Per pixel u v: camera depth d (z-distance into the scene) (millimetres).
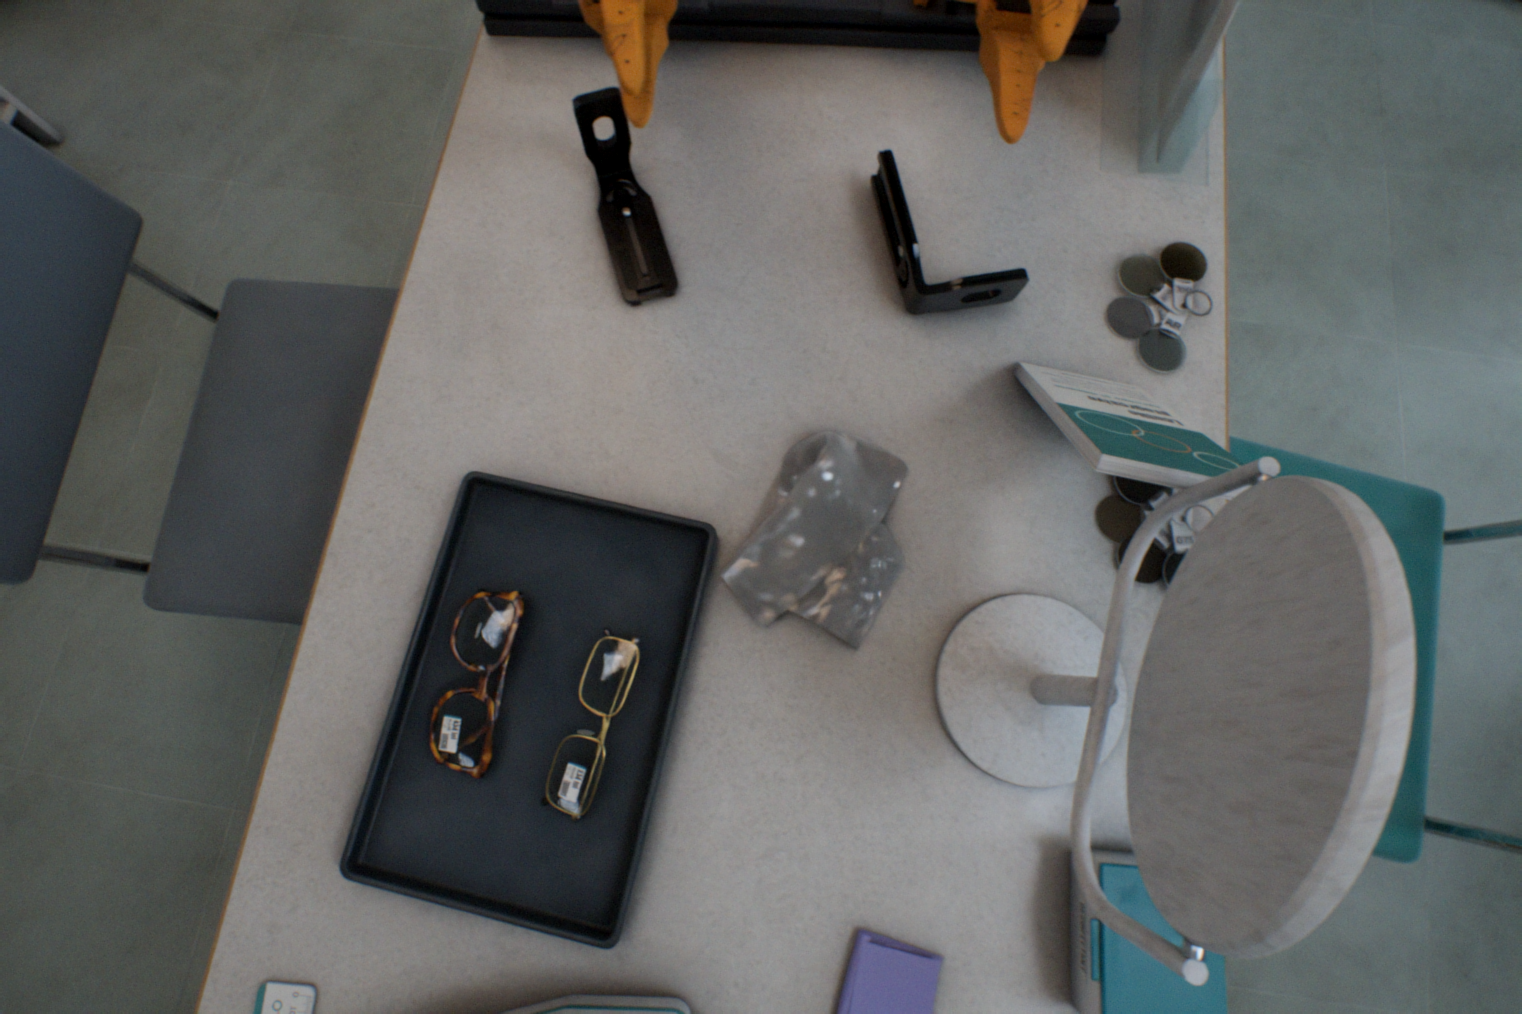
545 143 638
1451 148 1486
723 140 637
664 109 645
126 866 1188
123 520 1324
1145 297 599
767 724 524
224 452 858
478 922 495
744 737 522
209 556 830
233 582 822
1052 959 487
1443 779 1203
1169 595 395
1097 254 609
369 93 1536
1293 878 231
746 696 529
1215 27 507
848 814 510
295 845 507
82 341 716
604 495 564
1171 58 604
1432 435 1342
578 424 577
